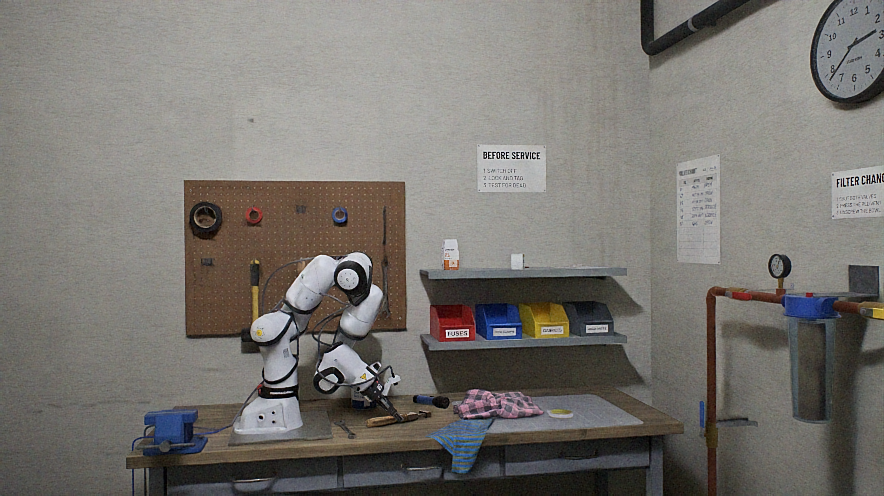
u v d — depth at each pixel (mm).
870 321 1725
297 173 2644
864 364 1746
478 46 2768
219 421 2340
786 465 2051
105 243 2522
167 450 1897
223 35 2592
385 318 2684
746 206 2234
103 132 2519
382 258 2681
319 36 2655
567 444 2252
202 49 2579
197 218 2553
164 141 2557
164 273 2560
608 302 2875
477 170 2769
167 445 1897
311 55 2651
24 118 2471
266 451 2026
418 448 2107
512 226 2798
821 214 1893
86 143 2509
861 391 1757
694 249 2551
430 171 2736
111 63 2522
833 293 1748
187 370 2577
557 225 2833
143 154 2544
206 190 2562
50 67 2485
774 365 2101
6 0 2458
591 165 2857
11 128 2464
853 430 1786
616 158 2877
